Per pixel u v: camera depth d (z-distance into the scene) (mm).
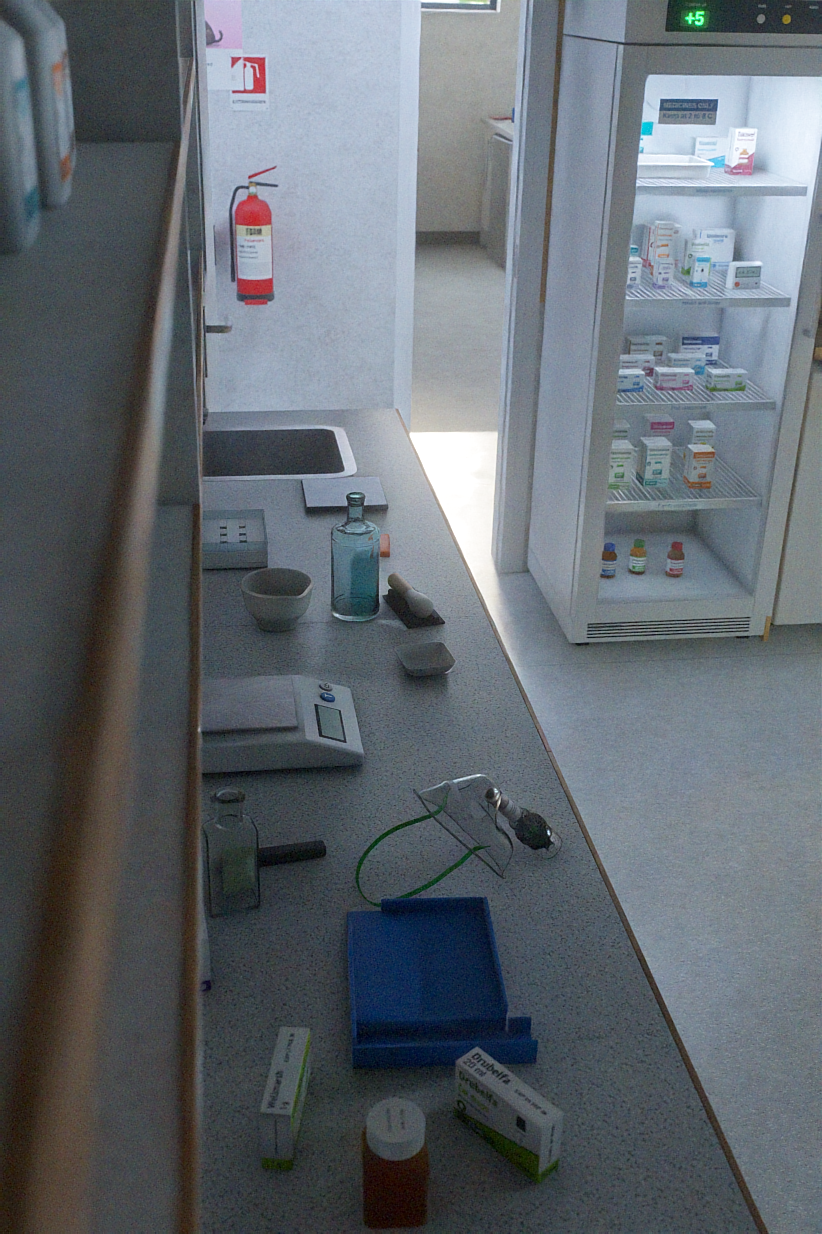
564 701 3644
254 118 5071
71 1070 145
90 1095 162
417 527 2357
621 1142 1112
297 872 1439
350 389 5584
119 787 219
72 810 180
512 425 4210
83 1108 155
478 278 8857
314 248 5312
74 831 176
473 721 1741
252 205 5061
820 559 3942
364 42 5007
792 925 2791
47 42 617
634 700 3658
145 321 437
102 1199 449
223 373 5482
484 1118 1099
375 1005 1226
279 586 2013
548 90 3783
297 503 2453
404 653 1893
